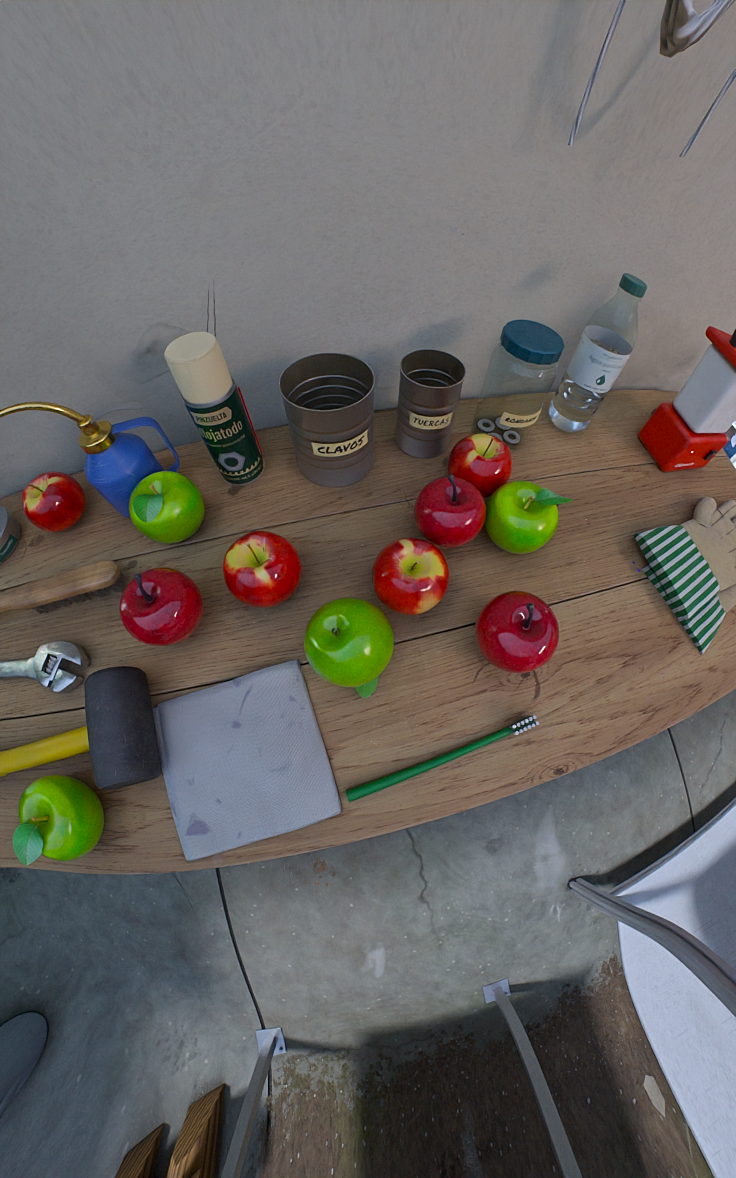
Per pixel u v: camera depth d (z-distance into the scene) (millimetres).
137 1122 607
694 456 443
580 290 404
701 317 434
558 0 172
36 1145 607
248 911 861
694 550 393
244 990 739
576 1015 683
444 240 330
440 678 347
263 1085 570
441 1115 608
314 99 176
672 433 433
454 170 251
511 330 351
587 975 738
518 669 302
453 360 394
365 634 288
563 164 231
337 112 184
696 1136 506
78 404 390
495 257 355
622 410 529
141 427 454
